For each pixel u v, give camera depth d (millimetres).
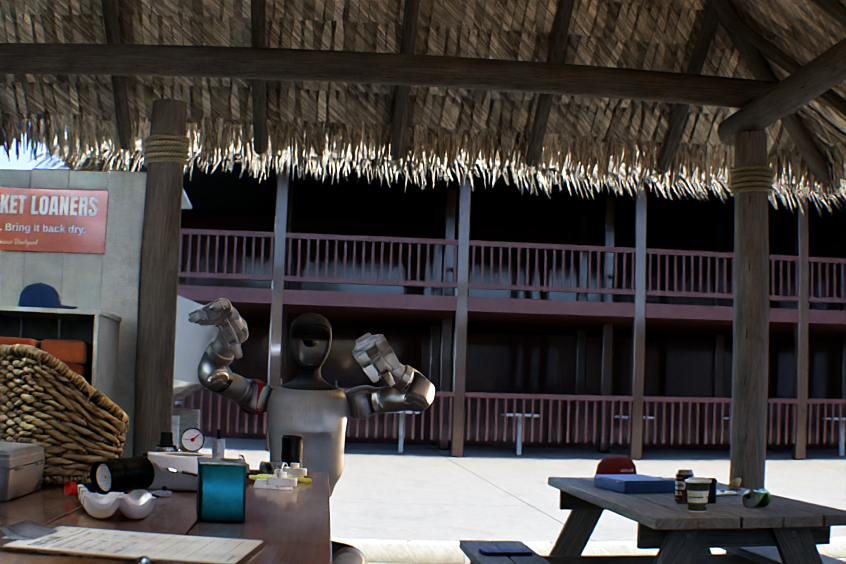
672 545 3737
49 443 2071
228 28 5533
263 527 1658
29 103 5856
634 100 5973
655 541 3771
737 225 5508
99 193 5303
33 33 5508
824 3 4711
